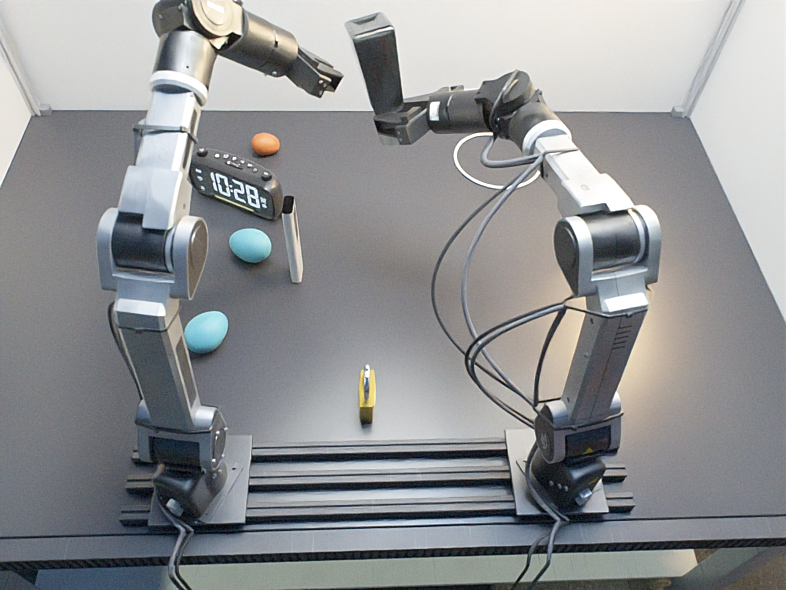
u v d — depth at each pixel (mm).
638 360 1120
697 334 1156
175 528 930
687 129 1483
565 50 1381
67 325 1122
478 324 1152
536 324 1157
